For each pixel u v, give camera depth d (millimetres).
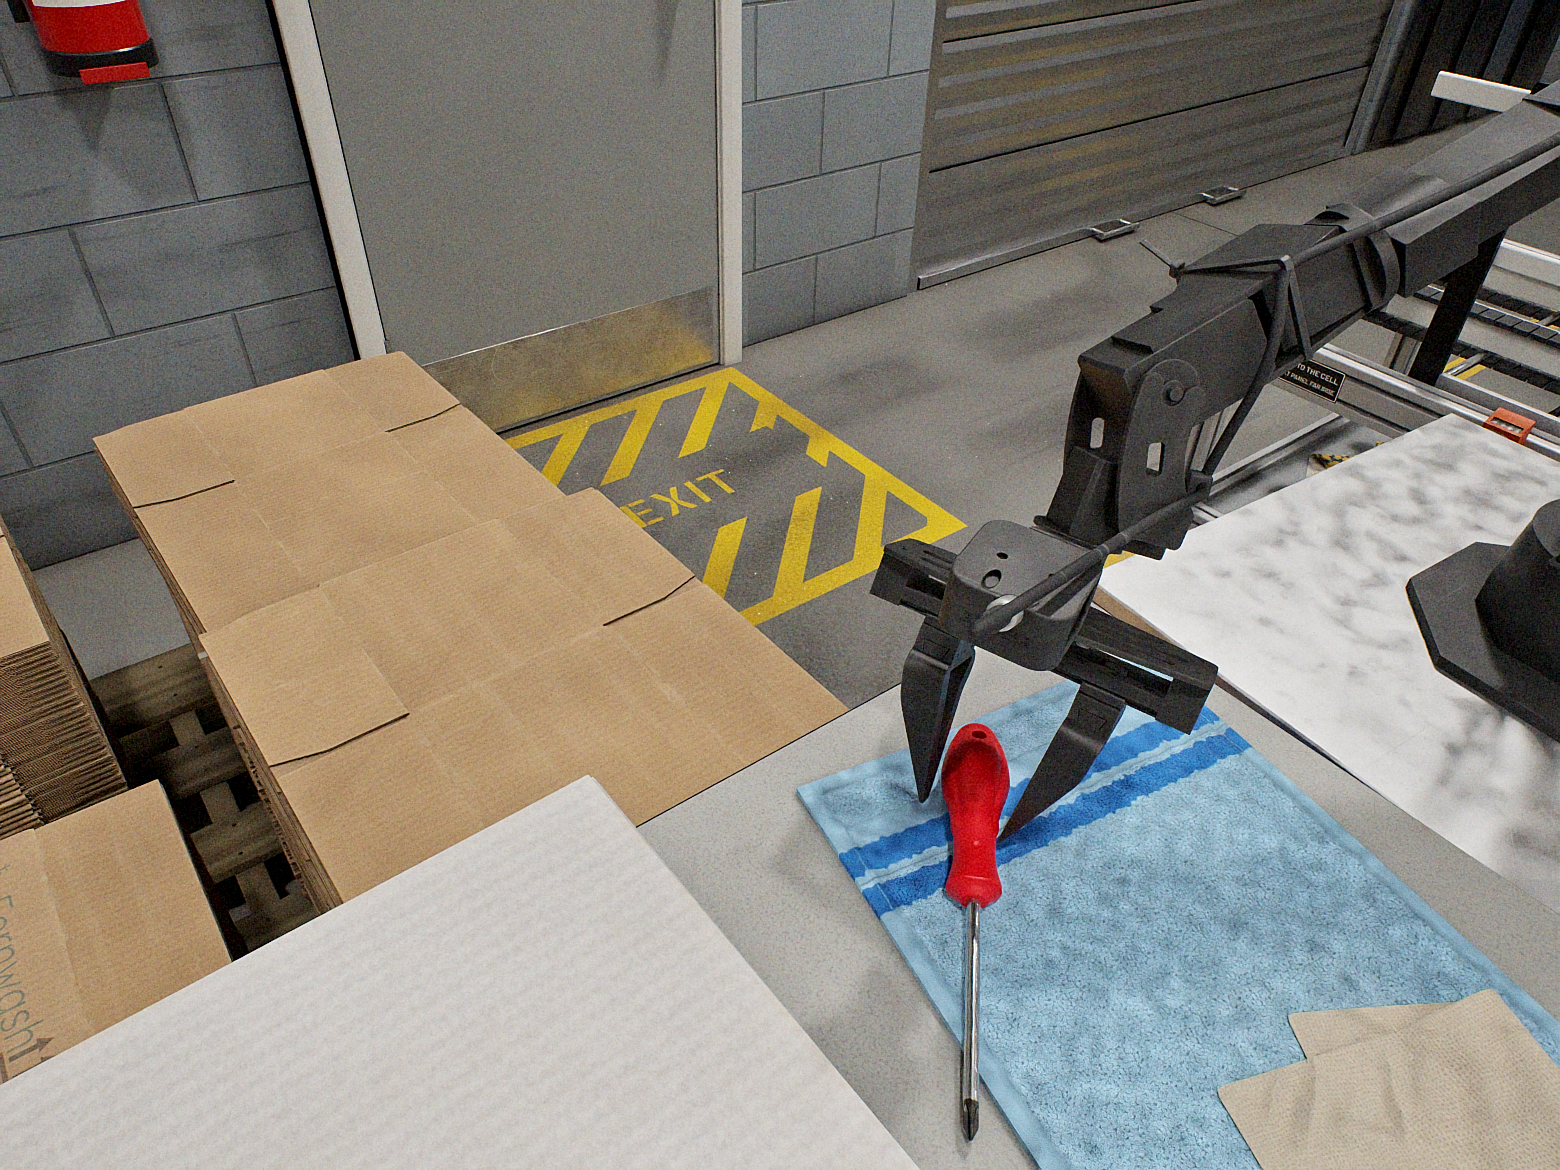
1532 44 4621
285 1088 338
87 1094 336
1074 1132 408
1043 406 2641
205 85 1814
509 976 370
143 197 1844
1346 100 4080
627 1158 324
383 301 2148
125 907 901
